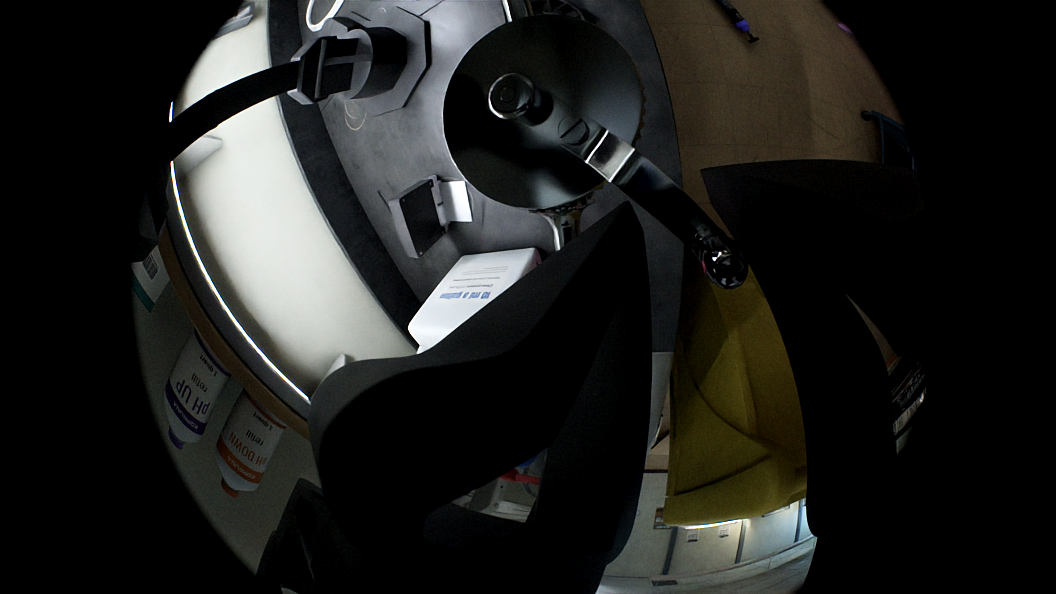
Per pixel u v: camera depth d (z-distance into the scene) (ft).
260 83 0.257
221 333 0.363
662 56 2.235
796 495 0.702
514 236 1.444
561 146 0.205
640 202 0.170
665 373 1.892
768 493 0.709
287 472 0.744
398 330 1.984
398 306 1.937
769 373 1.795
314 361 1.226
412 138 1.173
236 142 0.555
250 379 0.434
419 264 1.835
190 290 0.224
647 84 0.751
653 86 0.749
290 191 1.071
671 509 1.936
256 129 0.678
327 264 1.398
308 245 1.249
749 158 2.685
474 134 0.231
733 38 1.520
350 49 0.575
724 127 2.575
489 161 0.239
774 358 1.909
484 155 0.238
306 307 1.224
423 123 1.102
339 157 1.350
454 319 1.093
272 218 0.966
